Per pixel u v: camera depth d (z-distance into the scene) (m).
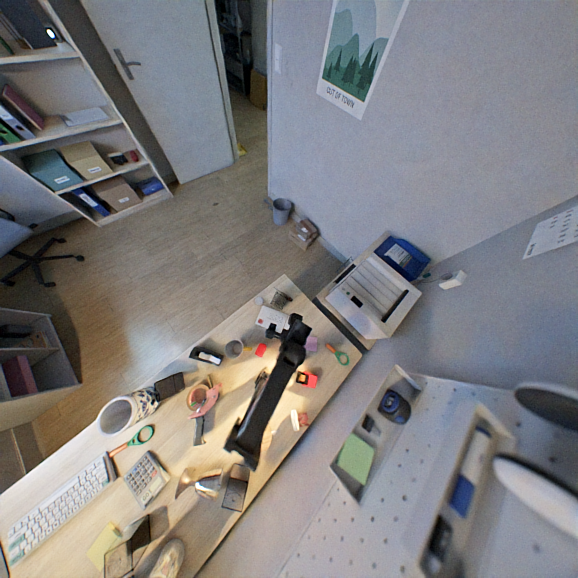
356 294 0.852
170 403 0.693
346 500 0.373
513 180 0.733
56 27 1.051
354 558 0.290
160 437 0.648
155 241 1.803
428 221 1.067
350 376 0.838
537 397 0.231
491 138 0.710
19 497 0.552
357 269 0.915
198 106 1.725
